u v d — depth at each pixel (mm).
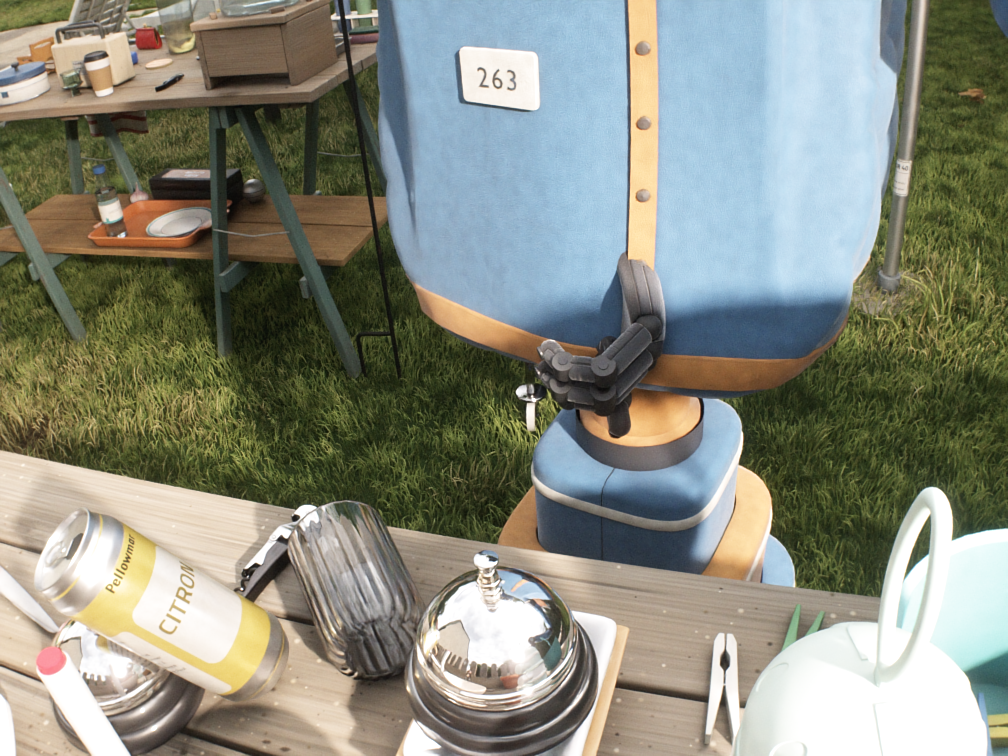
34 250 2436
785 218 575
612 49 555
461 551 600
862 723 247
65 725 475
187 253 2334
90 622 426
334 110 4343
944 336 2230
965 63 4438
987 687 454
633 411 820
